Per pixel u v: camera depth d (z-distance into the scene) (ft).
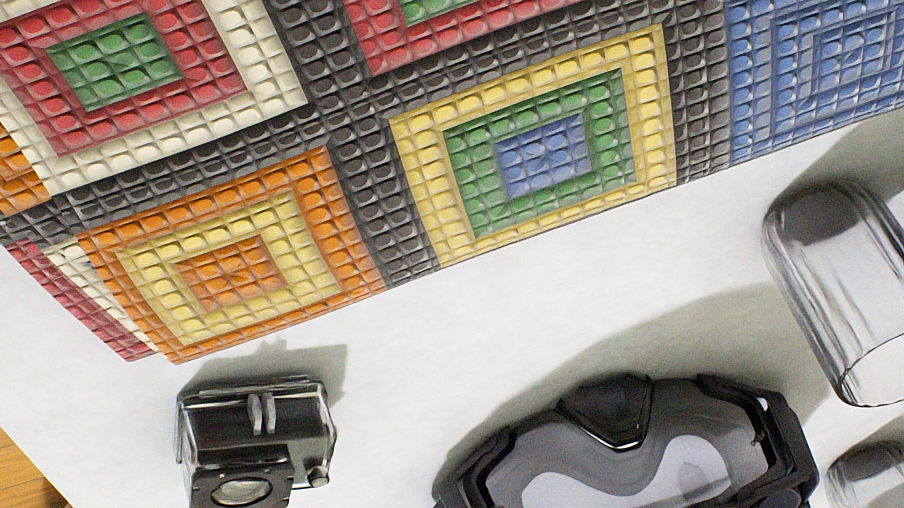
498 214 2.021
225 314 2.020
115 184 1.755
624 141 1.956
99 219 1.794
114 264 1.863
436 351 2.379
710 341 2.560
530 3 1.719
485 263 2.219
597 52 1.811
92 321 2.007
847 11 1.865
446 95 1.803
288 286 2.006
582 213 2.090
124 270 1.877
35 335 2.057
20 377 2.122
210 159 1.770
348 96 1.758
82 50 1.577
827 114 2.048
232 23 1.613
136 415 2.276
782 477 2.529
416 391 2.450
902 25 1.911
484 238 2.067
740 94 1.942
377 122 1.807
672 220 2.255
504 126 1.870
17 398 2.163
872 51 1.942
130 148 1.716
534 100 1.847
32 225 1.795
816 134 2.091
